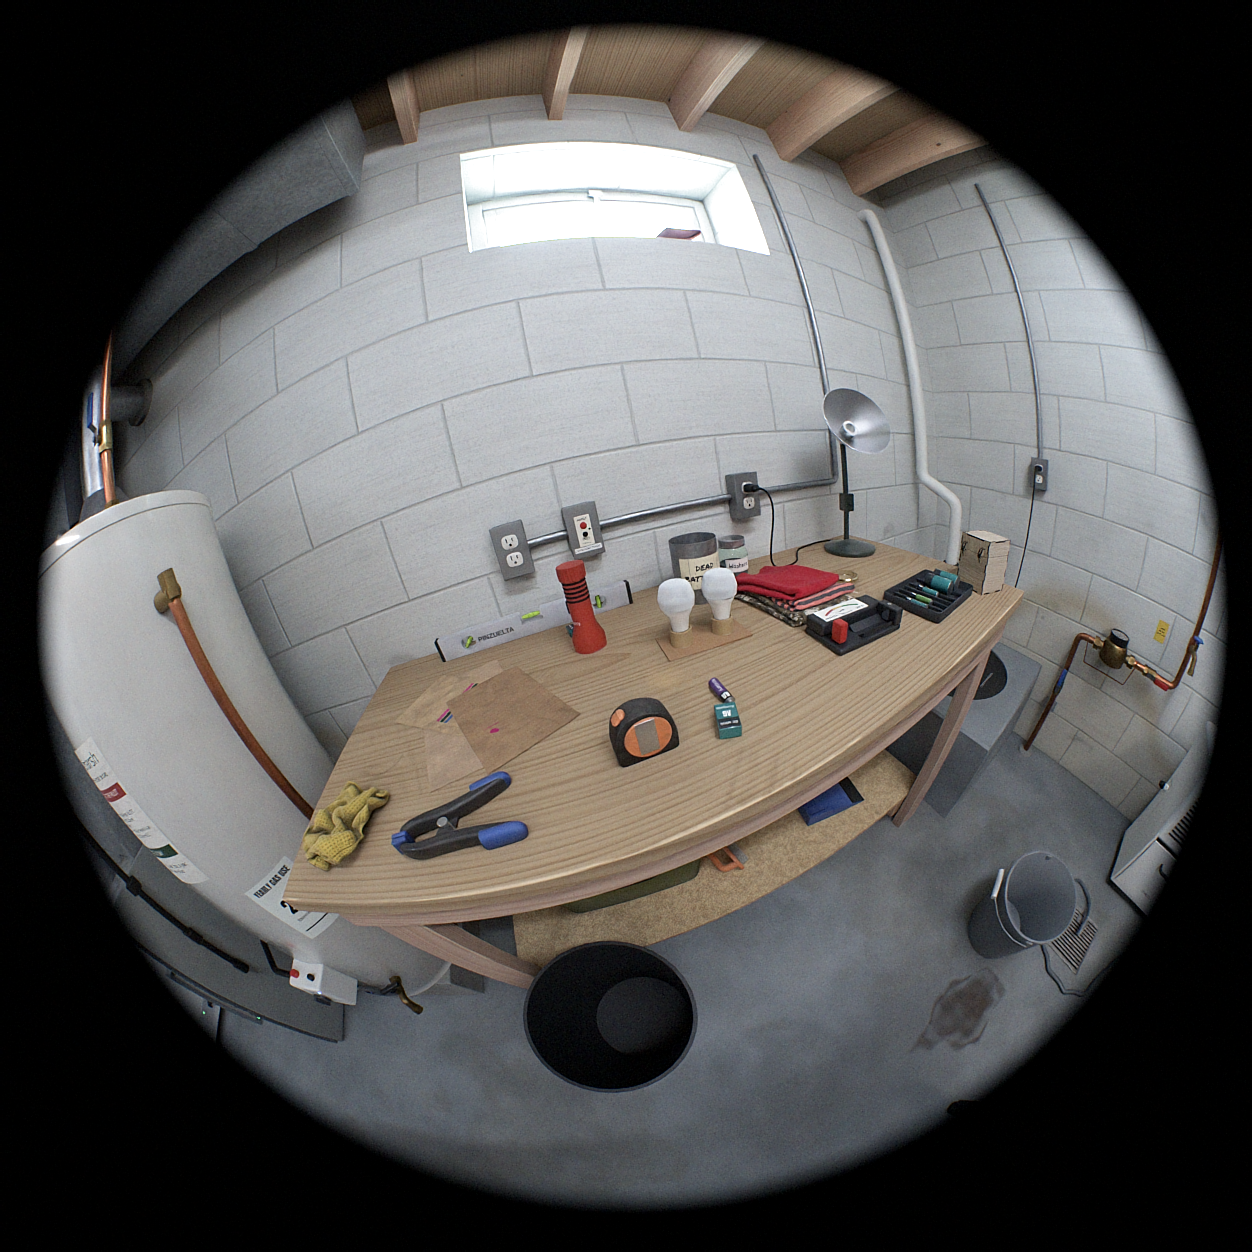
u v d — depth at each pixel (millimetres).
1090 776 446
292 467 485
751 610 634
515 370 584
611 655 586
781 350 713
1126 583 326
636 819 295
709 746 363
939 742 660
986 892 462
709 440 764
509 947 730
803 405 792
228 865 193
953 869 596
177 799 149
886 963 456
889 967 440
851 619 484
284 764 372
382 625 690
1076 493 466
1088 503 427
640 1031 469
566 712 464
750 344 688
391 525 623
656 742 351
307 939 268
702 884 747
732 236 639
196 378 246
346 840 245
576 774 360
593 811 311
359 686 717
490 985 599
